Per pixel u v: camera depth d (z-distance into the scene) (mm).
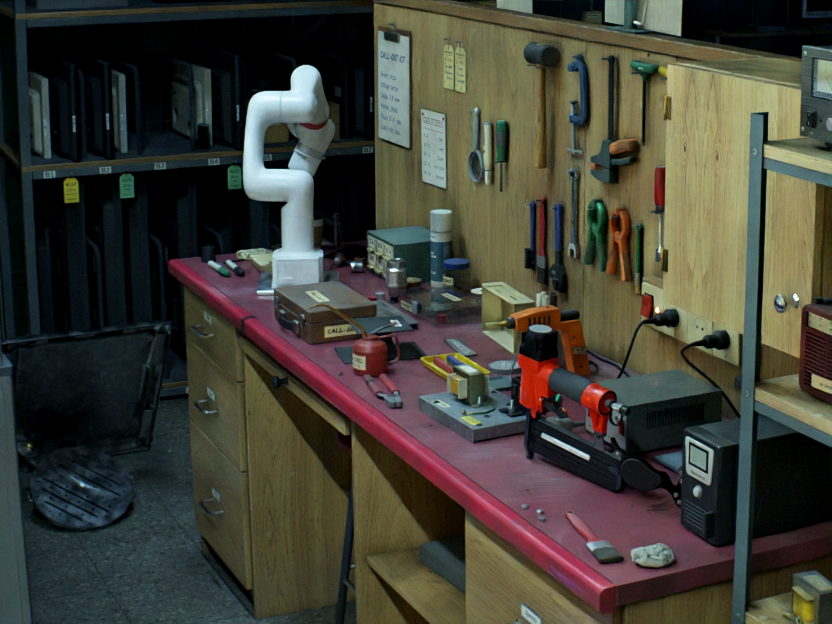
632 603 2367
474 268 4030
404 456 2938
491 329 3668
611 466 2696
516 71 3751
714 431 2513
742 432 2329
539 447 2822
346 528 3825
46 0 5471
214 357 4109
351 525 3820
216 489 4205
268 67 6395
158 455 5228
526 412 3001
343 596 3860
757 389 2294
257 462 3994
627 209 3358
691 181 2732
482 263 3988
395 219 4454
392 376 3326
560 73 3567
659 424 2894
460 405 3060
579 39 3481
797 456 2519
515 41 3744
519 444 2932
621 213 3347
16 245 6017
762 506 2501
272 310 3820
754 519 2498
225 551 4185
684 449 2528
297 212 3993
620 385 2974
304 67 4099
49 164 5453
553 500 2664
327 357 3451
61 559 4380
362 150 5995
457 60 4021
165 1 5803
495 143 3874
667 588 2381
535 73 3669
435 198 4206
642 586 2358
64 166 5470
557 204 3595
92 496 4661
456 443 2933
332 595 4151
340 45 6191
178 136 6051
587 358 3346
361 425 3120
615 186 3394
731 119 2615
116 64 6099
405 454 2932
